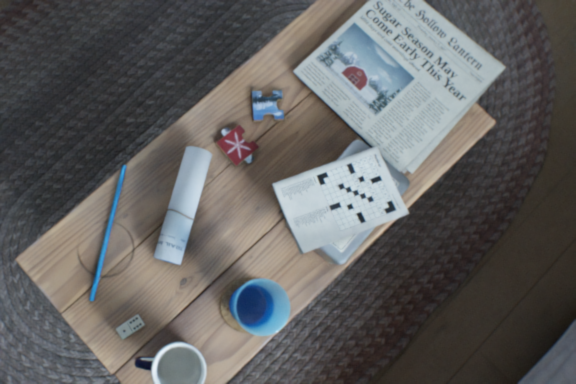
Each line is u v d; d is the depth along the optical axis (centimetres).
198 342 92.6
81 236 95.7
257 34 156.5
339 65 100.3
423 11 102.5
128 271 94.6
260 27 157.1
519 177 149.6
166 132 99.4
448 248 145.8
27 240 144.8
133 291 94.0
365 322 141.9
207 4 158.0
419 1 102.9
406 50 101.2
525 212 148.5
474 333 142.2
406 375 140.0
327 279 94.8
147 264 94.9
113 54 154.9
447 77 100.3
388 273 144.3
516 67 155.6
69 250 95.2
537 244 146.9
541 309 143.6
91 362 138.9
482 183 149.1
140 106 152.2
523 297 144.2
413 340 141.7
